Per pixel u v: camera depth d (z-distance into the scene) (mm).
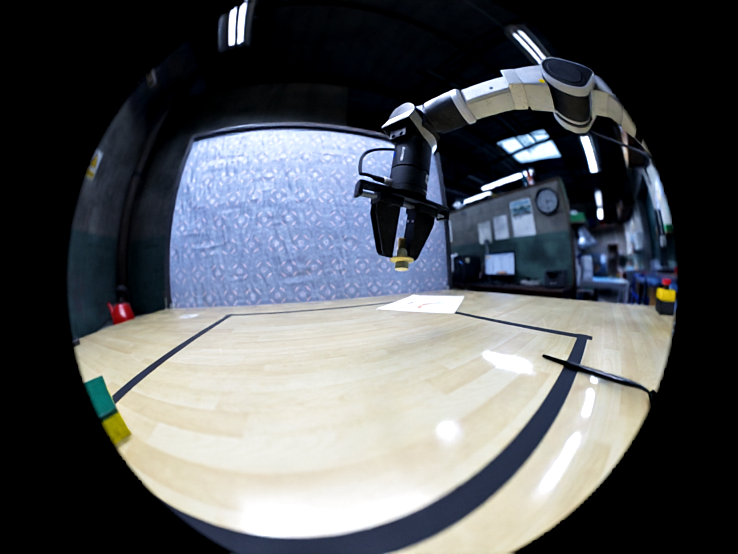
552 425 54
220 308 522
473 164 4002
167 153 664
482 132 2513
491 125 2214
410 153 216
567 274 1109
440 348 222
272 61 905
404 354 215
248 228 589
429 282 888
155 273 768
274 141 592
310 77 1390
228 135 500
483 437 72
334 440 85
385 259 797
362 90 1851
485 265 2130
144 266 706
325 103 1201
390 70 1389
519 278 1801
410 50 953
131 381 51
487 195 2109
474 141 2935
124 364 62
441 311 431
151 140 345
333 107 1233
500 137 2298
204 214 509
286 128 604
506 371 138
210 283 536
